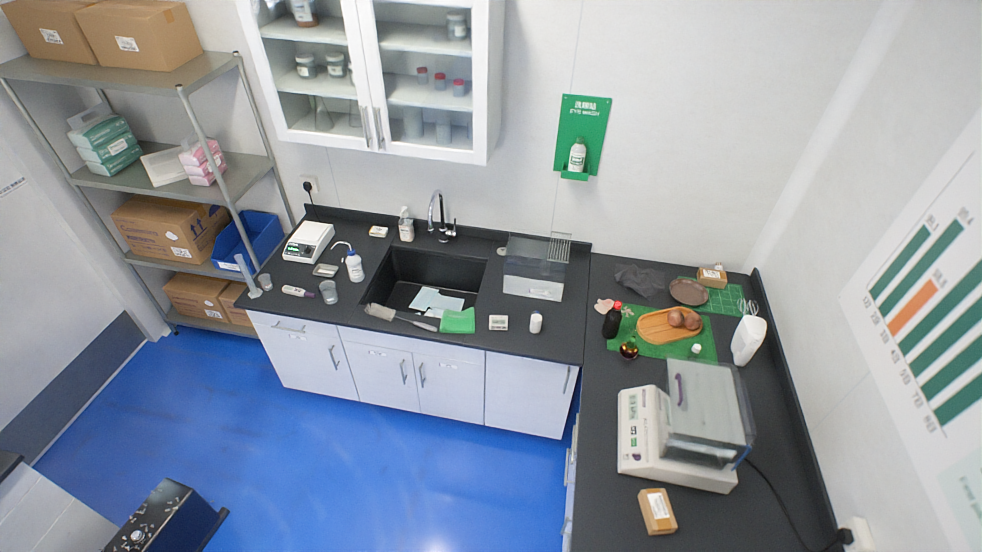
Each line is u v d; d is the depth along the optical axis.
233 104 2.279
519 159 2.184
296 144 2.367
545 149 2.125
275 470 2.459
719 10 1.643
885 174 1.494
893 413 1.296
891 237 1.407
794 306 1.924
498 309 2.161
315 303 2.162
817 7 1.584
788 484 1.613
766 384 1.901
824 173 1.850
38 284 2.336
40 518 1.776
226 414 2.681
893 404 1.301
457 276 2.530
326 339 2.277
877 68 1.616
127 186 2.224
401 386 2.438
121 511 2.299
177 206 2.513
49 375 2.454
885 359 1.357
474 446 2.577
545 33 1.800
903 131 1.442
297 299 2.177
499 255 2.429
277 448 2.544
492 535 2.259
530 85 1.944
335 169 2.426
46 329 2.405
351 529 2.264
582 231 2.392
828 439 1.579
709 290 2.276
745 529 1.507
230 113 2.318
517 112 2.033
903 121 1.449
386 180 2.411
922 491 1.180
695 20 1.677
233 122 2.350
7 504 1.653
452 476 2.457
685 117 1.911
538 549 2.220
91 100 2.396
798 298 1.902
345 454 2.529
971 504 1.034
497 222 2.457
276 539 2.225
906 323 1.298
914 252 1.308
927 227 1.275
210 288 2.840
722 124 1.902
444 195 2.405
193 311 2.939
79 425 2.614
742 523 1.519
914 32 1.460
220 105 2.297
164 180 2.227
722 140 1.945
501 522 2.301
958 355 1.122
